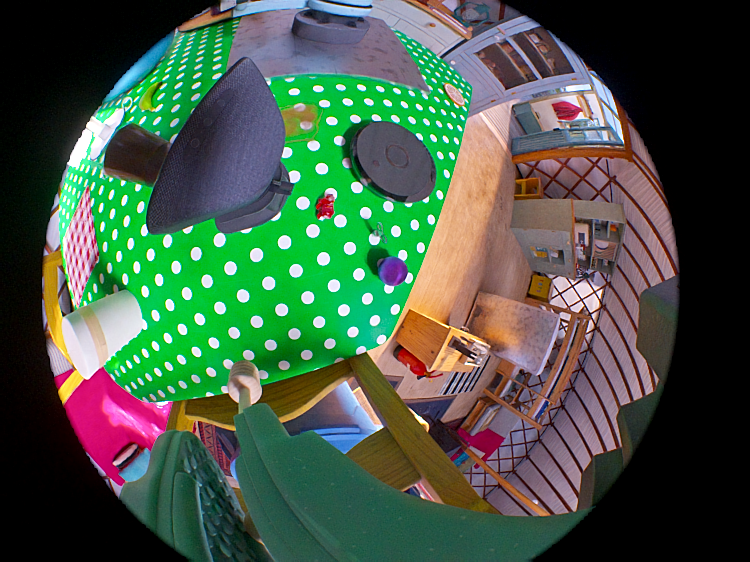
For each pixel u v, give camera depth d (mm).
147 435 325
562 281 1936
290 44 99
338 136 205
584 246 1088
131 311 115
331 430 370
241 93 54
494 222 1517
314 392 274
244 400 65
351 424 408
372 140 200
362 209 244
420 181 240
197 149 55
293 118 174
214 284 189
